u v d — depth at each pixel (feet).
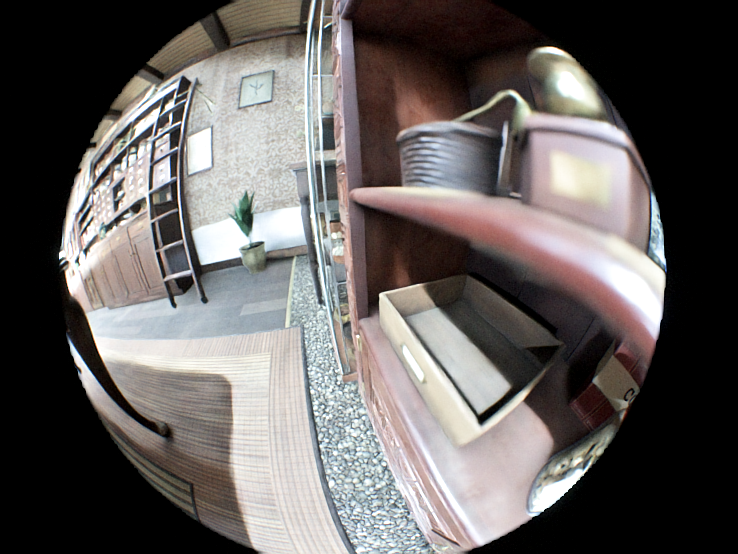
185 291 4.114
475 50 0.407
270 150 4.555
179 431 0.858
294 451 1.182
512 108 0.563
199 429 1.051
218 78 2.411
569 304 0.571
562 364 0.538
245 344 2.565
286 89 3.656
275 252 5.995
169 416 0.965
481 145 0.352
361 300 1.101
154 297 3.582
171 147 2.682
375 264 1.199
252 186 4.879
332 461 1.147
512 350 0.744
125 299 2.847
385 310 0.952
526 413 0.418
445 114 0.863
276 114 4.035
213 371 1.958
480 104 0.769
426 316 1.106
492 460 0.299
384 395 0.811
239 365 2.161
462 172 0.408
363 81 0.675
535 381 0.382
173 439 0.687
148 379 1.284
